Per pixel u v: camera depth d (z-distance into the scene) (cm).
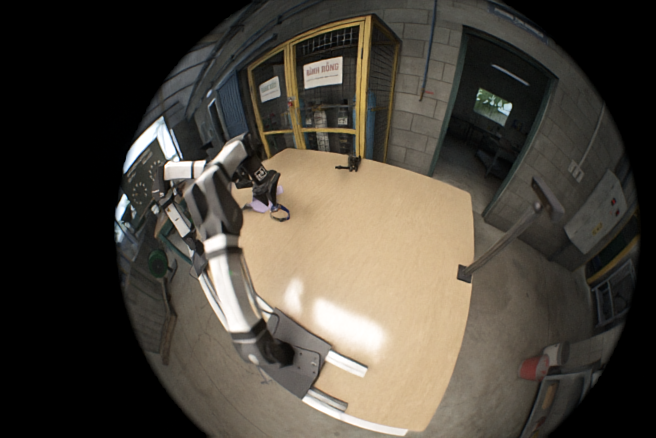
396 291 42.3
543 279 119.5
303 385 21.0
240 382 44.1
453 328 35.5
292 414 41.8
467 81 250.8
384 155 156.1
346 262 46.8
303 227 53.6
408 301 40.6
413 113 110.6
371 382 26.2
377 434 40.0
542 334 75.0
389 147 149.7
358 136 90.6
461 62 58.0
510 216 144.2
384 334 34.7
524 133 274.5
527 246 153.1
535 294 108.0
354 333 34.3
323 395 20.9
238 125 162.1
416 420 17.9
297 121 86.1
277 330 28.6
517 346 76.1
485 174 251.0
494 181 256.3
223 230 16.0
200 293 78.2
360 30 27.2
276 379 20.0
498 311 101.9
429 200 68.1
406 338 34.2
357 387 24.9
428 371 28.1
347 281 43.1
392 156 157.5
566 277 117.4
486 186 233.4
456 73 66.8
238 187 43.9
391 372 28.2
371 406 21.4
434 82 78.5
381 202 64.3
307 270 43.8
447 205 67.3
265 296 36.5
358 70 51.7
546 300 100.4
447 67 61.9
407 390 24.7
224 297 14.7
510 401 37.9
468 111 336.7
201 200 13.2
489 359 75.1
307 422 40.0
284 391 54.3
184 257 64.8
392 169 82.6
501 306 104.6
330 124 133.9
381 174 78.2
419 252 50.8
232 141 19.5
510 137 321.1
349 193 66.7
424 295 41.9
